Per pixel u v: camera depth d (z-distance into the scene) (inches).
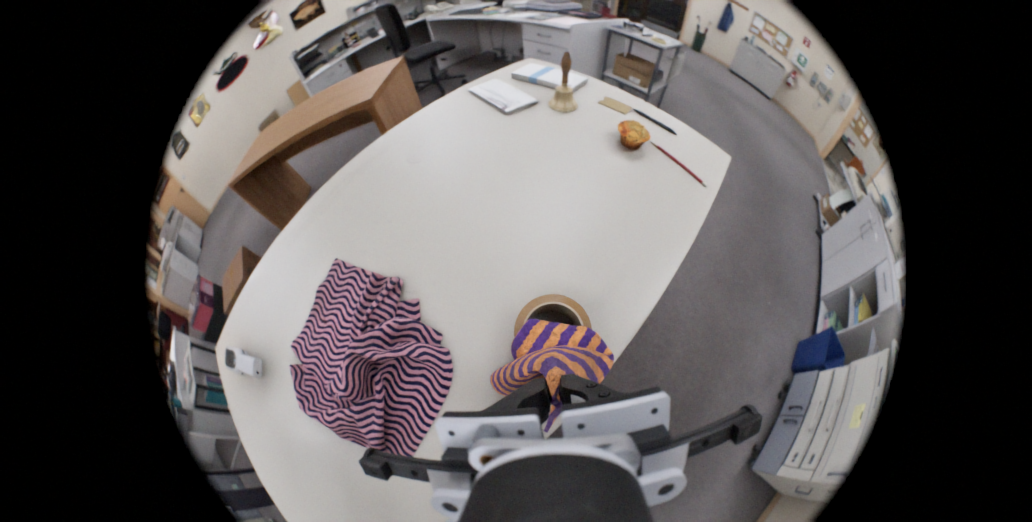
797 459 15.38
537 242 16.48
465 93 24.58
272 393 12.40
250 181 34.47
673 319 42.40
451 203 18.03
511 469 2.03
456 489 2.56
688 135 21.02
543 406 5.22
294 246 17.66
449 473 2.92
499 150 20.02
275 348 13.94
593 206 17.44
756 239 48.22
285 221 50.45
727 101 77.31
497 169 19.13
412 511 9.95
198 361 22.36
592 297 14.96
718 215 50.99
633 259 15.79
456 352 14.01
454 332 14.46
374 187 19.36
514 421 3.26
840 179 65.88
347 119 42.26
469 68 83.45
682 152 19.85
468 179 18.87
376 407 11.37
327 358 13.40
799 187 56.92
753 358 37.66
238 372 11.06
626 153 19.59
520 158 19.52
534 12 49.52
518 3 52.43
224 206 71.85
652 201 17.55
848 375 14.40
